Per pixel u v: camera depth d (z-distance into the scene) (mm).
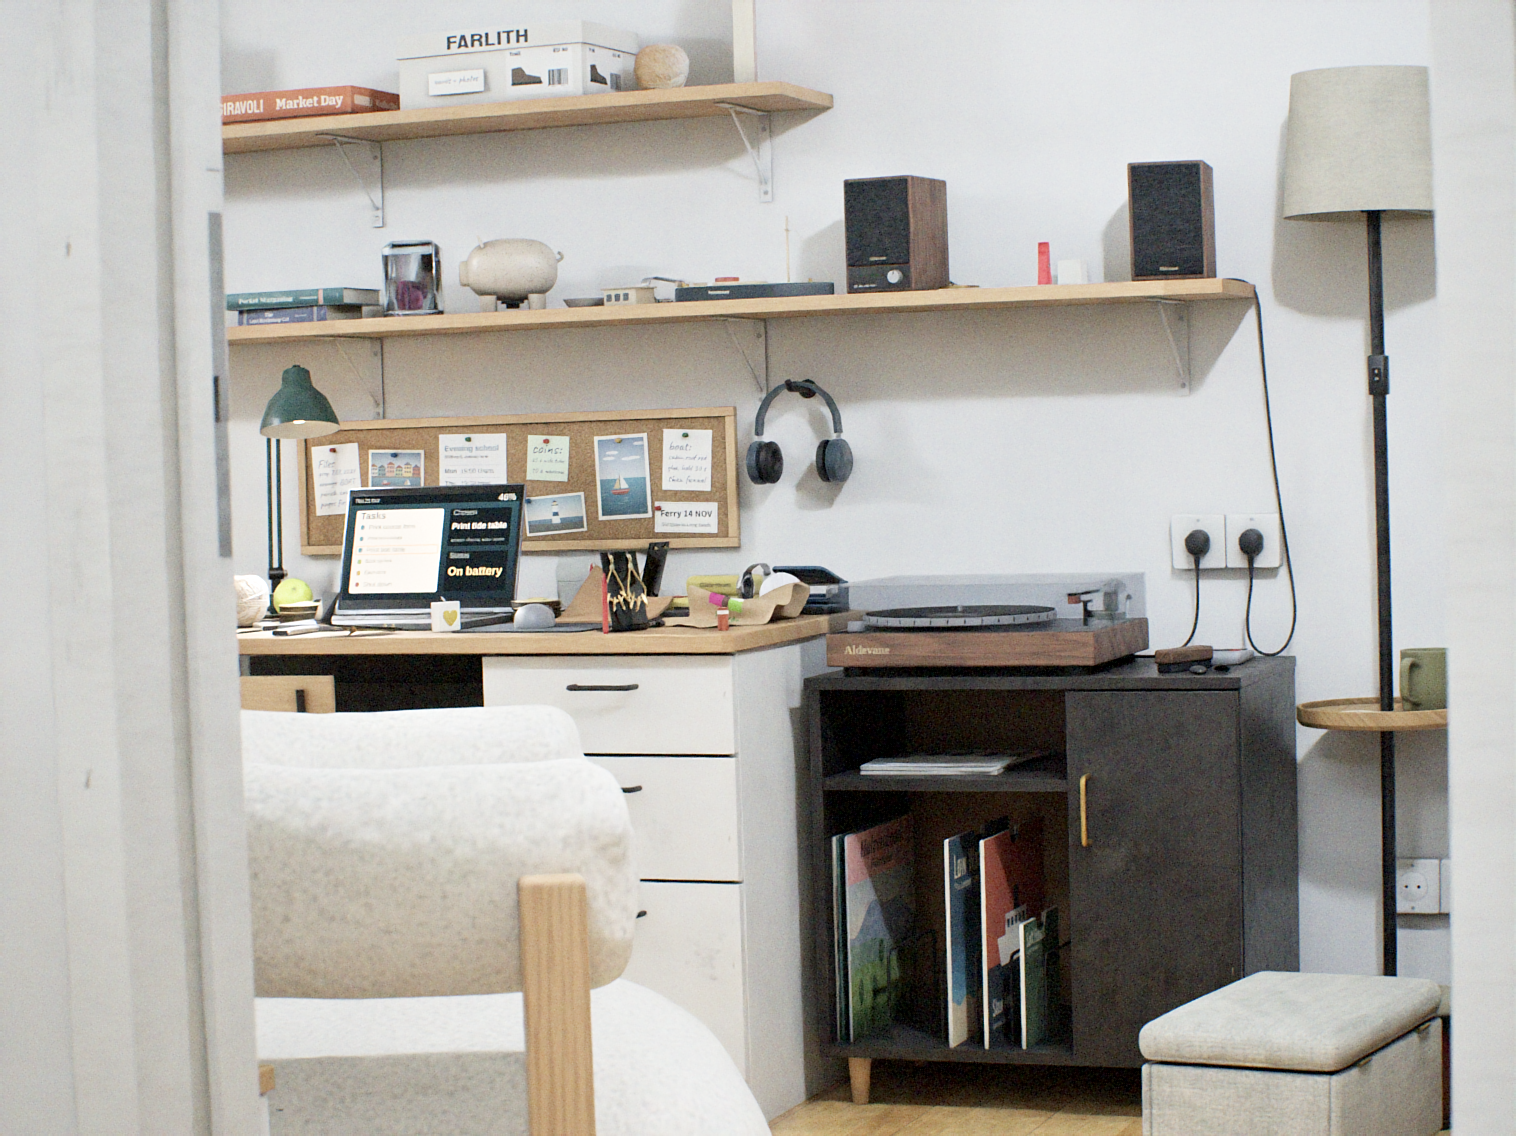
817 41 5071
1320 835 4851
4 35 2051
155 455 2071
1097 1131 4505
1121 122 4900
